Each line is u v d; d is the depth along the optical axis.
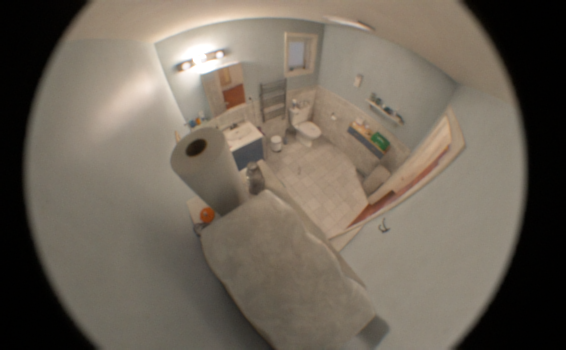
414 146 1.501
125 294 0.058
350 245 0.895
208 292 0.235
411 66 0.954
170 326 0.078
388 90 1.475
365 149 2.436
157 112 0.542
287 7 0.515
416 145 1.462
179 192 0.461
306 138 2.857
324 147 3.091
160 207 0.277
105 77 0.121
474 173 0.135
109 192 0.121
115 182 0.144
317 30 1.601
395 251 0.349
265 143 3.085
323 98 2.695
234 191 0.307
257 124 2.558
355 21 0.528
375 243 0.566
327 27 1.553
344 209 2.282
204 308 0.176
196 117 1.752
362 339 0.114
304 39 1.773
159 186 0.322
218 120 2.014
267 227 0.231
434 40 0.137
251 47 1.435
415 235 0.307
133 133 0.259
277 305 0.157
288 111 2.771
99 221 0.080
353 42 1.429
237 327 0.200
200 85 1.463
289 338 0.119
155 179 0.314
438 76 0.687
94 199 0.083
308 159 2.899
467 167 0.182
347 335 0.109
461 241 0.096
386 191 1.866
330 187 2.533
